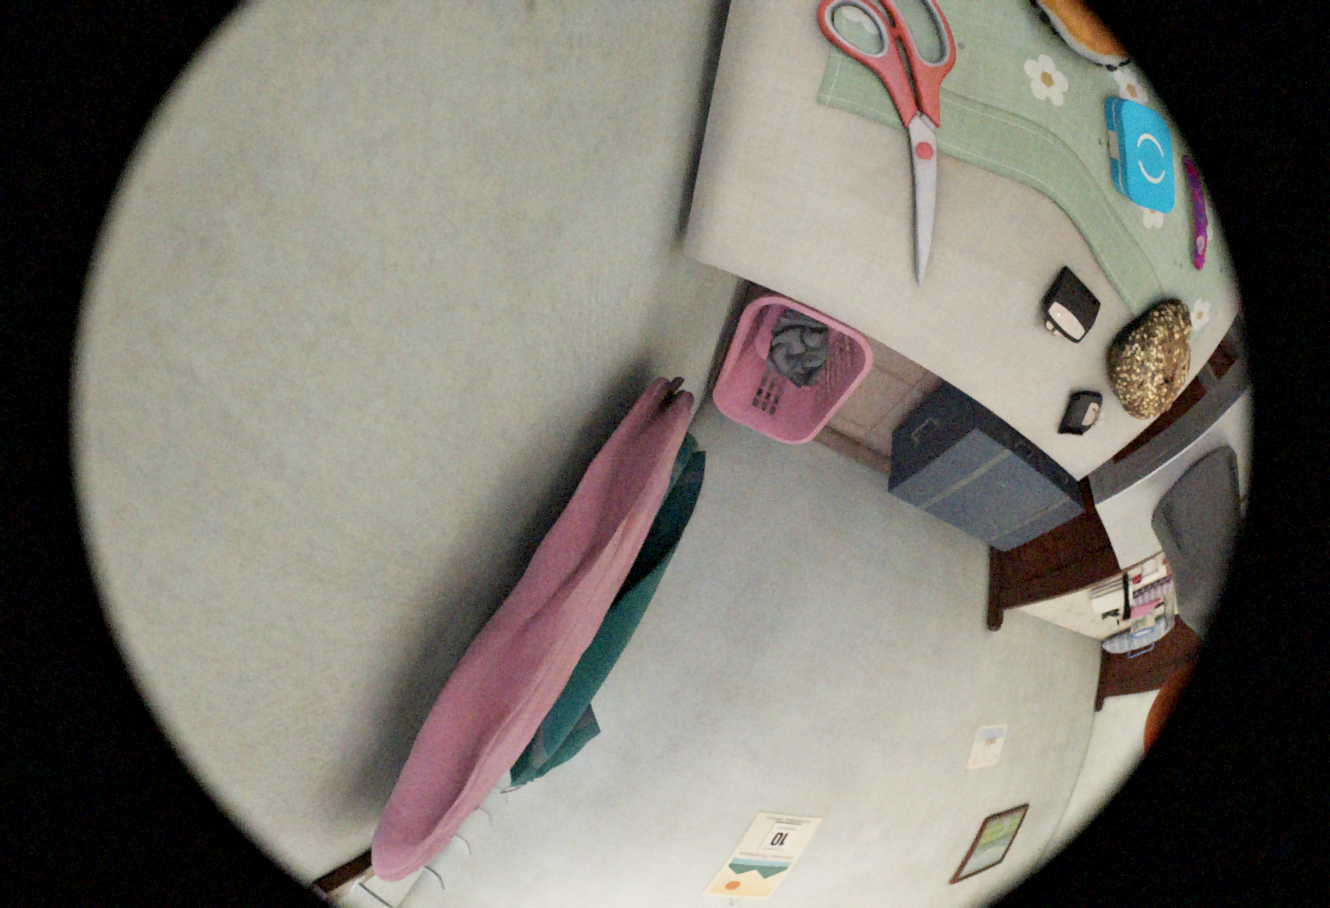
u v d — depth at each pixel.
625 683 0.794
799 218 0.208
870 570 1.052
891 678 0.814
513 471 0.199
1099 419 0.147
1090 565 0.505
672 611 0.933
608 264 0.195
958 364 0.218
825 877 0.330
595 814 0.530
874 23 0.083
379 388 0.087
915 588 1.013
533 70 0.073
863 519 1.170
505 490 0.198
